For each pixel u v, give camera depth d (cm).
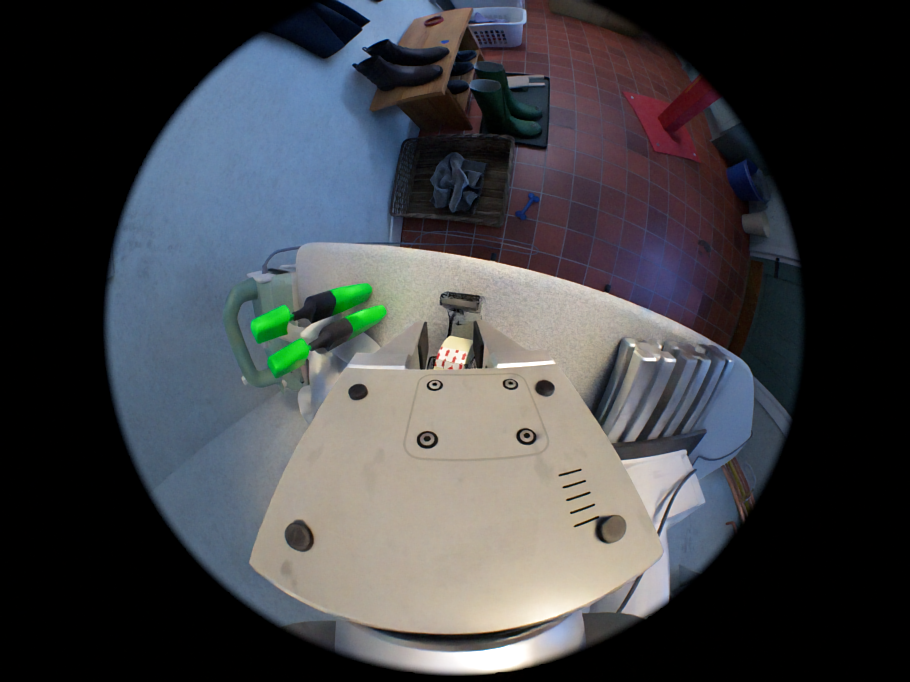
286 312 10.6
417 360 10.2
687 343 10.1
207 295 24.3
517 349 9.3
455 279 16.5
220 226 22.6
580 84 39.0
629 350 11.8
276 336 10.5
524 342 16.3
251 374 21.7
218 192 17.4
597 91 37.3
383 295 19.4
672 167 39.7
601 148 56.3
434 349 19.5
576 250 82.0
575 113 51.8
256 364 44.4
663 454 9.8
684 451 8.4
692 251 52.2
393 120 62.3
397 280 18.3
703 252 47.8
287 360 9.6
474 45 32.7
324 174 48.9
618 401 11.9
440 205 89.1
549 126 61.2
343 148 49.6
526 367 6.5
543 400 5.0
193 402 18.7
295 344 10.5
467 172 80.1
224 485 14.7
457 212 93.8
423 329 12.1
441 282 17.0
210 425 23.4
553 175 72.4
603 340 13.9
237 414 35.3
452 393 5.5
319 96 25.5
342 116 39.5
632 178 56.1
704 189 31.5
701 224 42.7
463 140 68.8
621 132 46.1
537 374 6.1
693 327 63.4
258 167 25.2
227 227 24.9
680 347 9.8
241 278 34.7
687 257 55.3
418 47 25.4
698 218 42.7
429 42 23.2
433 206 96.3
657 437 10.9
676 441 9.0
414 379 6.1
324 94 26.3
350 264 19.6
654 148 40.0
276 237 42.5
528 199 81.3
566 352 15.4
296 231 49.1
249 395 41.2
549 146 66.5
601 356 14.3
